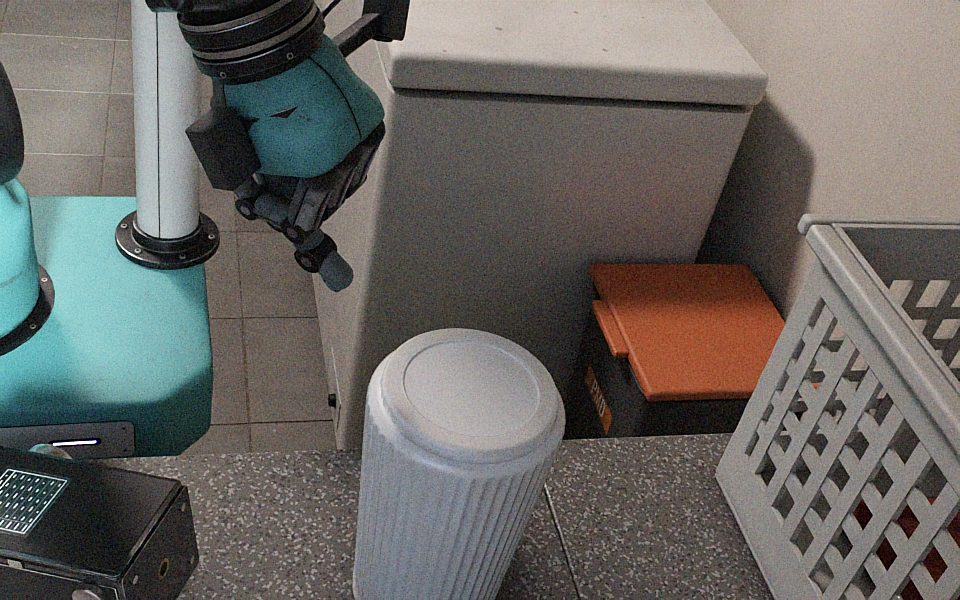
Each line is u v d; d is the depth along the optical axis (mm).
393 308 1709
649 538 785
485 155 1555
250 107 470
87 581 569
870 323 628
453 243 1648
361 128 490
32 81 2798
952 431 561
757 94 1586
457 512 588
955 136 1342
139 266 929
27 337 838
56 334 848
